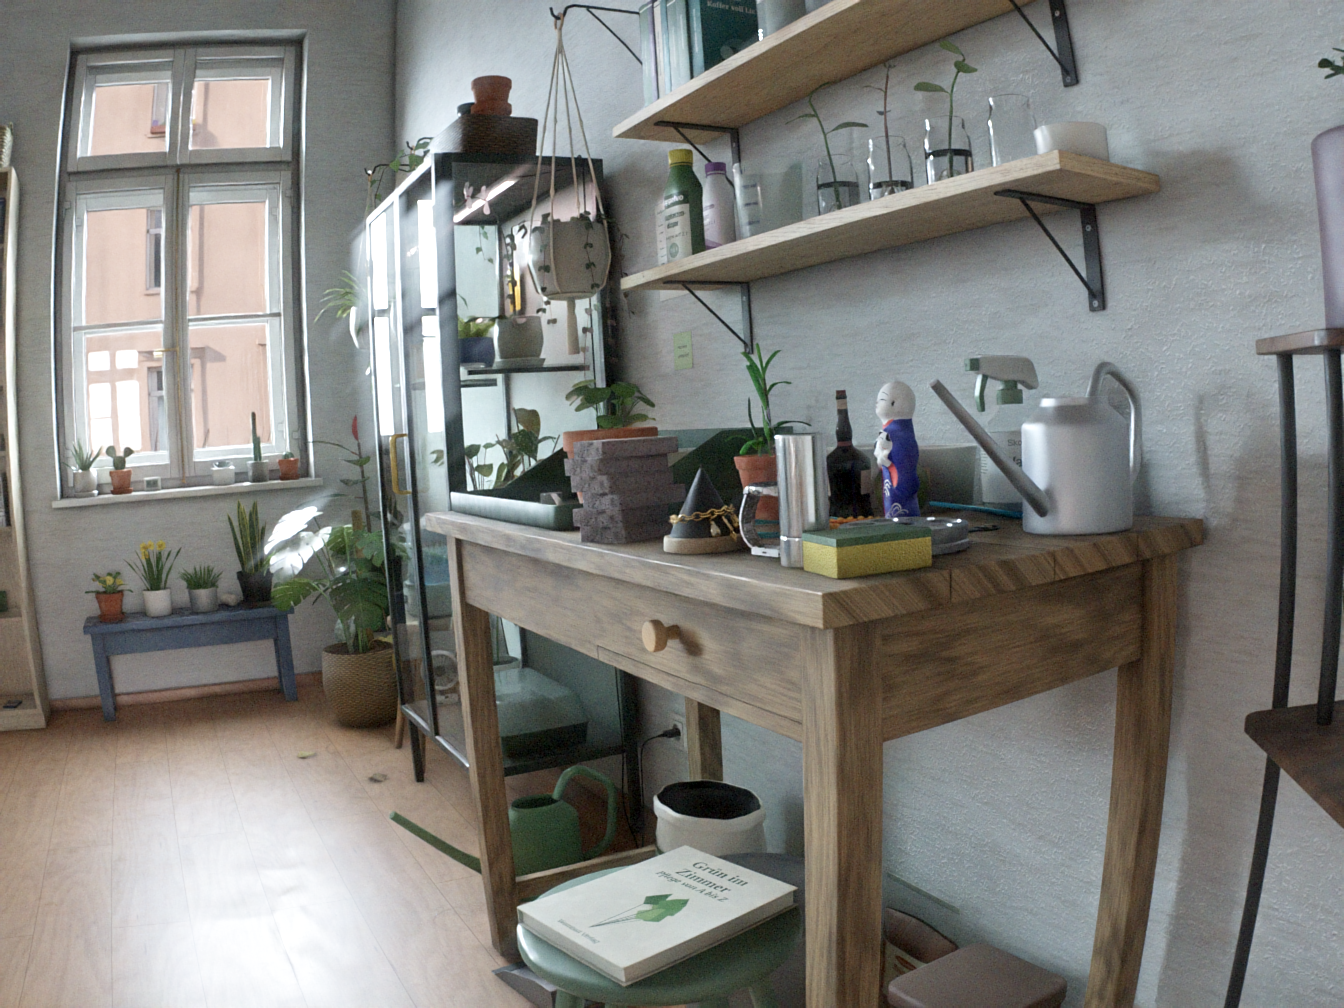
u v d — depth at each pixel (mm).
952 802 1512
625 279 1903
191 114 3821
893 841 1644
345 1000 1611
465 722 1810
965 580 871
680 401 2166
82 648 3581
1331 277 741
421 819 2550
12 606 3406
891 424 1136
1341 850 906
